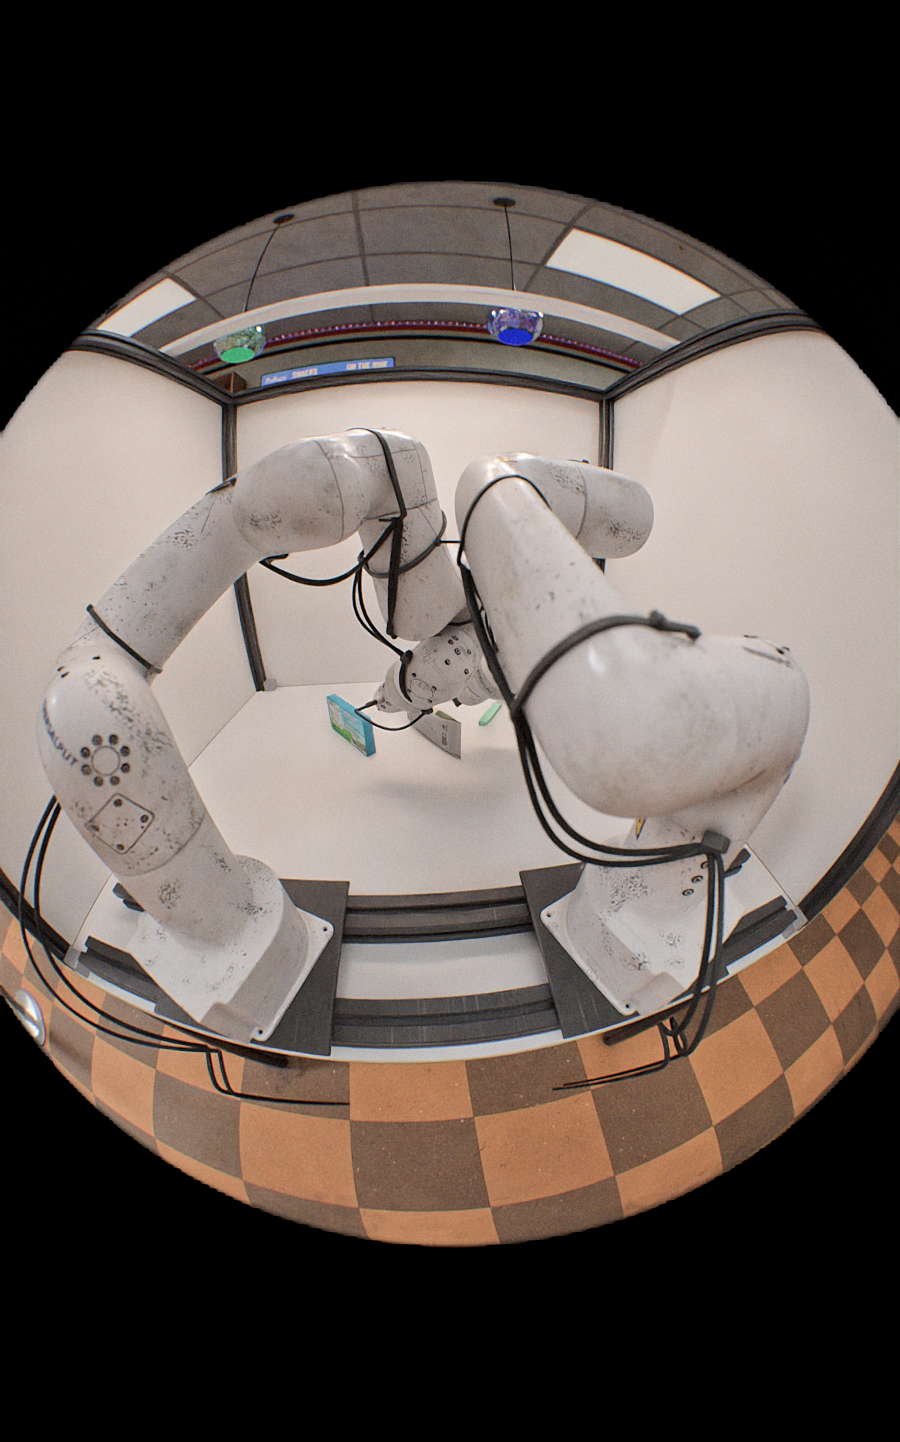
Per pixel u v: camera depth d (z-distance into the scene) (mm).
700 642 112
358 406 569
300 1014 193
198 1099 334
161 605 195
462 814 475
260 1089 438
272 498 159
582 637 107
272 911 210
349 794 508
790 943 682
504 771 565
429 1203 198
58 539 207
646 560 609
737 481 332
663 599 575
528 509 143
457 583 315
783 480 251
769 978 606
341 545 729
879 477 101
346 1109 444
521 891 319
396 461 206
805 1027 375
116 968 173
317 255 688
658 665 97
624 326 288
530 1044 207
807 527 241
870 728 193
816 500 212
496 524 156
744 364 206
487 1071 563
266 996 177
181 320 815
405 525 246
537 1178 263
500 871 386
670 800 101
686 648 104
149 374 233
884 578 149
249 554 227
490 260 929
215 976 155
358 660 876
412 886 366
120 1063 292
